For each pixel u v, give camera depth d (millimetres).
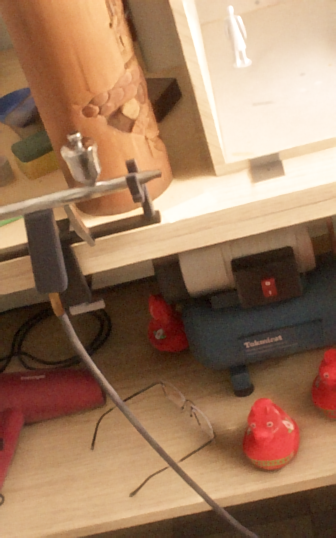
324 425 1215
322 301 1222
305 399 1262
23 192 992
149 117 883
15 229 933
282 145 904
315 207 868
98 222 902
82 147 771
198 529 1686
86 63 813
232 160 906
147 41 884
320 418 1227
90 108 837
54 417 1345
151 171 792
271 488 1158
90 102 835
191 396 1325
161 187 909
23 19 795
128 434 1296
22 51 823
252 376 1325
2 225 943
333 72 1002
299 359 1328
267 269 1149
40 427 1355
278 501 1690
